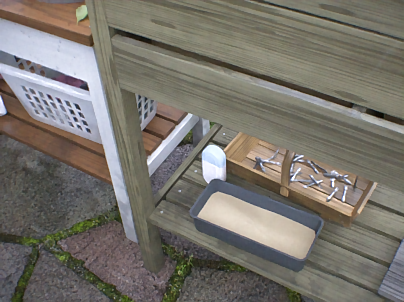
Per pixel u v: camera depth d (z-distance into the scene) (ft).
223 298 4.897
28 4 3.802
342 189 4.518
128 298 4.922
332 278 3.986
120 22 3.008
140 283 5.040
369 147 2.643
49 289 5.021
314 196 4.477
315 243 4.219
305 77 2.566
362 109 2.606
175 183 4.831
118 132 3.785
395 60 2.237
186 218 4.451
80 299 4.934
